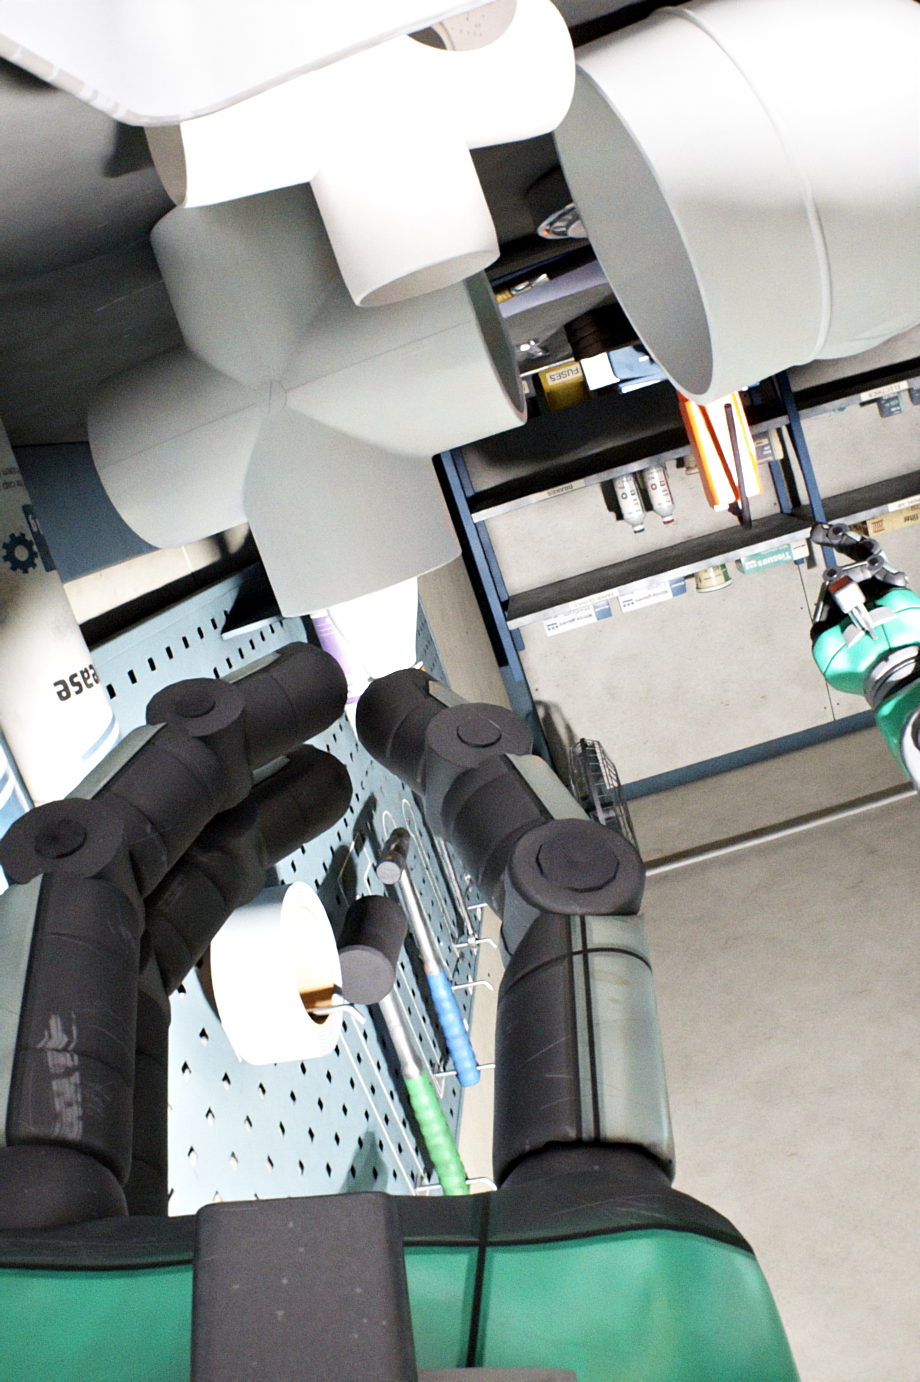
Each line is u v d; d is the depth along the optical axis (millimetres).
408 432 310
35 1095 92
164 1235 80
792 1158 1655
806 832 2825
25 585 409
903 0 225
